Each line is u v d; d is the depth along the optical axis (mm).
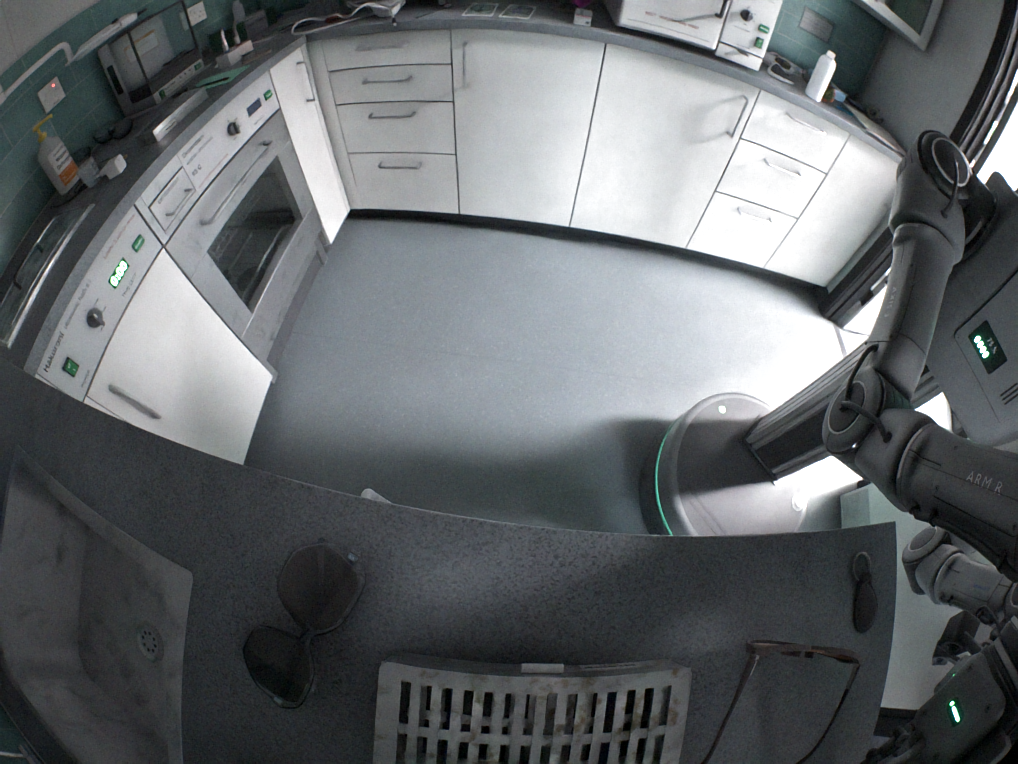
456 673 194
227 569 240
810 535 258
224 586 233
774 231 1326
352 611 236
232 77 717
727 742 177
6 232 411
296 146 1084
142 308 620
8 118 268
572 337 1432
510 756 165
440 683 190
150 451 279
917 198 225
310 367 1350
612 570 255
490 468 1204
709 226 1403
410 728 173
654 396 1328
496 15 878
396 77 1052
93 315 468
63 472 253
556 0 1002
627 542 265
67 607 274
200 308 819
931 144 194
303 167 1162
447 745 185
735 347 1434
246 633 218
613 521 1128
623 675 192
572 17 907
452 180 1430
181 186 655
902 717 352
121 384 577
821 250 1323
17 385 295
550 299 1509
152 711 255
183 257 724
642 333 1449
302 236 1267
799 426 769
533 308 1487
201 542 248
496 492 1169
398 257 1598
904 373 246
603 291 1537
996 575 110
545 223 1653
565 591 249
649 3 734
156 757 186
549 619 239
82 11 318
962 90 388
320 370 1346
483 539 266
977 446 114
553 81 1020
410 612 239
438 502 1150
